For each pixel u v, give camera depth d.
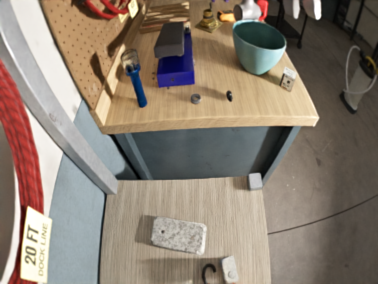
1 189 0.141
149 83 0.546
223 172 0.846
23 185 0.137
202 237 0.422
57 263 0.244
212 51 0.613
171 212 0.471
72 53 0.310
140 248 0.426
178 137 0.626
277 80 0.526
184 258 0.410
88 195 0.412
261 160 0.764
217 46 0.630
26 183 0.139
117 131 0.499
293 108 0.465
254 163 0.784
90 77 0.401
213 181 0.505
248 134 0.615
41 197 0.163
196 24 0.726
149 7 0.870
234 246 0.415
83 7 0.315
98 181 0.428
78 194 0.366
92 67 0.407
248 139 0.638
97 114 0.439
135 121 0.474
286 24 2.279
